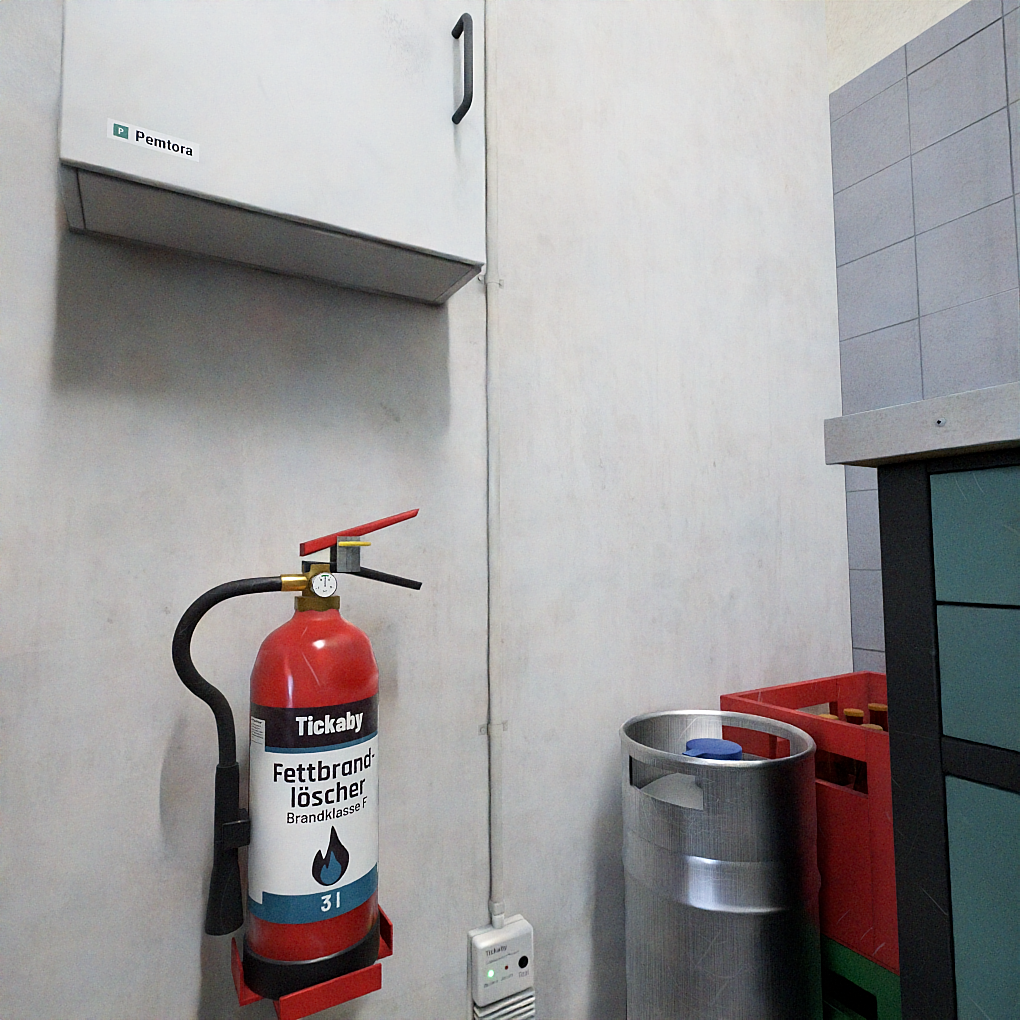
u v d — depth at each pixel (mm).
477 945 778
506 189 901
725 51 1160
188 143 570
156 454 662
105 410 641
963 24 1103
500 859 815
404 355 808
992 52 1064
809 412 1222
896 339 1187
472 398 853
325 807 581
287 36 622
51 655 607
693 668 1028
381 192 661
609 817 926
